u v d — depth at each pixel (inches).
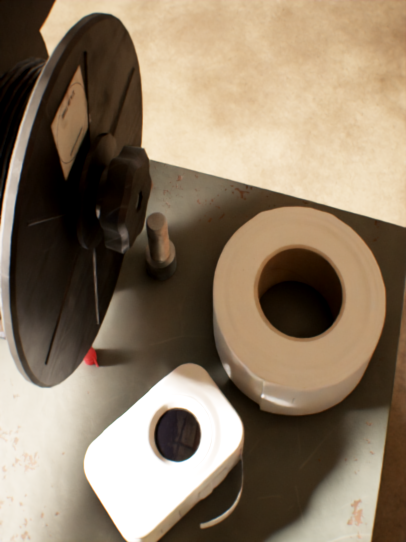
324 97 74.01
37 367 16.78
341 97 74.00
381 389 22.45
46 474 21.33
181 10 81.20
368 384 22.54
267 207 25.95
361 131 71.67
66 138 15.75
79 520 20.63
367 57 76.96
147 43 78.56
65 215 16.76
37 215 15.01
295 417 22.08
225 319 21.44
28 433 21.97
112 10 81.58
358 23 79.74
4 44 11.83
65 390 22.67
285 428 21.92
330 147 70.68
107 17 16.87
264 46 77.92
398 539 52.12
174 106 73.74
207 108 73.50
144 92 74.84
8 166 15.51
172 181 26.62
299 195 67.87
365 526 20.35
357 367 20.57
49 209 15.64
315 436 21.76
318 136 71.40
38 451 21.68
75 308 18.92
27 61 17.43
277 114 72.92
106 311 22.12
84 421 22.15
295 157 70.12
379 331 21.12
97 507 20.82
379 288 21.84
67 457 21.59
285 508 20.71
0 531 20.45
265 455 21.52
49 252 16.17
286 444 21.67
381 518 52.98
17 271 14.50
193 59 77.10
